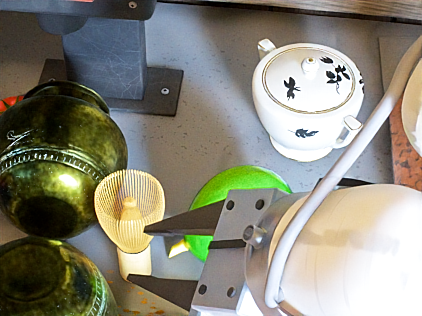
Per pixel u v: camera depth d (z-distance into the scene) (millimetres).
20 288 794
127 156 959
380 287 474
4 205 912
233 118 1082
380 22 1183
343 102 988
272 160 1046
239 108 1092
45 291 791
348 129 975
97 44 1038
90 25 1019
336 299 488
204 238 906
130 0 761
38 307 783
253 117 1084
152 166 1038
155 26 1173
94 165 904
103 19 1012
